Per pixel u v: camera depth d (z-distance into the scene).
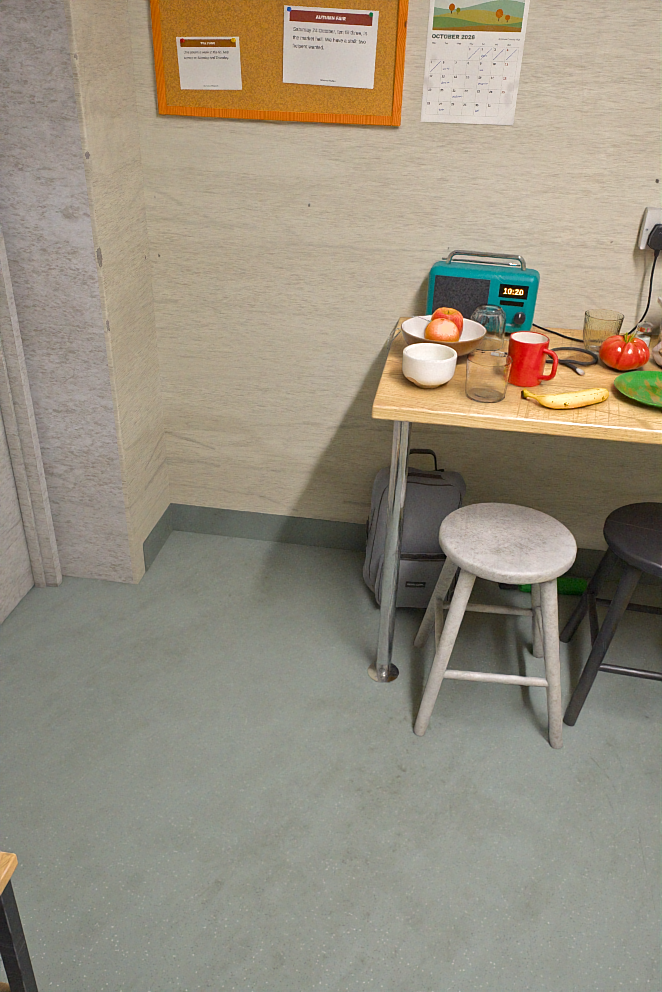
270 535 2.522
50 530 2.215
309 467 2.384
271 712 1.899
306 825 1.633
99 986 1.356
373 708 1.919
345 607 2.253
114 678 1.985
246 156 1.987
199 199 2.056
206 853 1.573
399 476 1.728
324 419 2.299
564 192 1.910
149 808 1.659
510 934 1.451
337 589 2.325
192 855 1.569
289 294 2.138
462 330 1.834
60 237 1.854
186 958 1.398
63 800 1.672
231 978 1.371
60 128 1.737
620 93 1.796
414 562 2.132
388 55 1.823
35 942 1.417
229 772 1.744
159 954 1.403
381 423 2.276
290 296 2.140
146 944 1.418
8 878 1.061
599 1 1.722
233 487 2.462
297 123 1.932
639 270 1.967
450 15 1.775
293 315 2.164
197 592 2.295
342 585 2.342
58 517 2.250
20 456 2.084
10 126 1.752
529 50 1.784
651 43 1.743
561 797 1.712
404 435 1.680
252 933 1.439
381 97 1.865
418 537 2.160
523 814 1.672
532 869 1.563
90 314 1.935
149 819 1.637
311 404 2.283
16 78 1.703
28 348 2.007
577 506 2.302
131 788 1.701
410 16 1.790
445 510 2.129
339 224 2.029
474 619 2.222
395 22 1.790
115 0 1.811
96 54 1.746
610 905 1.505
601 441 2.195
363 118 1.887
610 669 1.824
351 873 1.544
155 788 1.703
